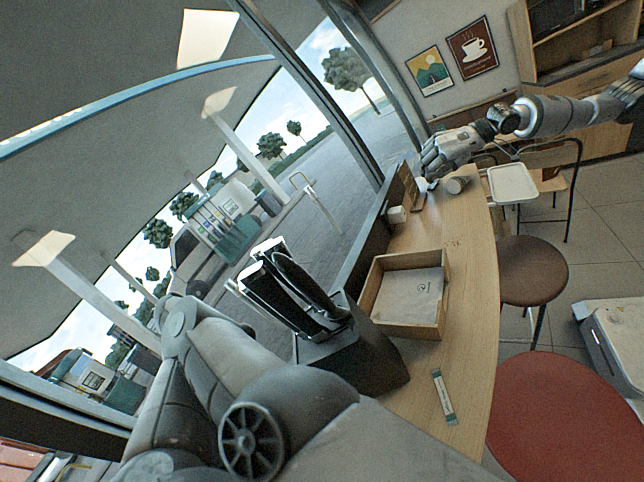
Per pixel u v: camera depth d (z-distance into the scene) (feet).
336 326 0.718
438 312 0.938
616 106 0.636
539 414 0.704
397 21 3.947
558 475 0.442
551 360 0.857
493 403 0.974
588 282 1.910
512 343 2.462
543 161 2.114
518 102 1.080
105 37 1.646
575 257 2.294
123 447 0.494
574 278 2.142
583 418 0.522
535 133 1.053
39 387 0.379
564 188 2.182
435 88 5.248
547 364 0.861
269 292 0.546
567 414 0.592
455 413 0.634
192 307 0.218
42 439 0.299
